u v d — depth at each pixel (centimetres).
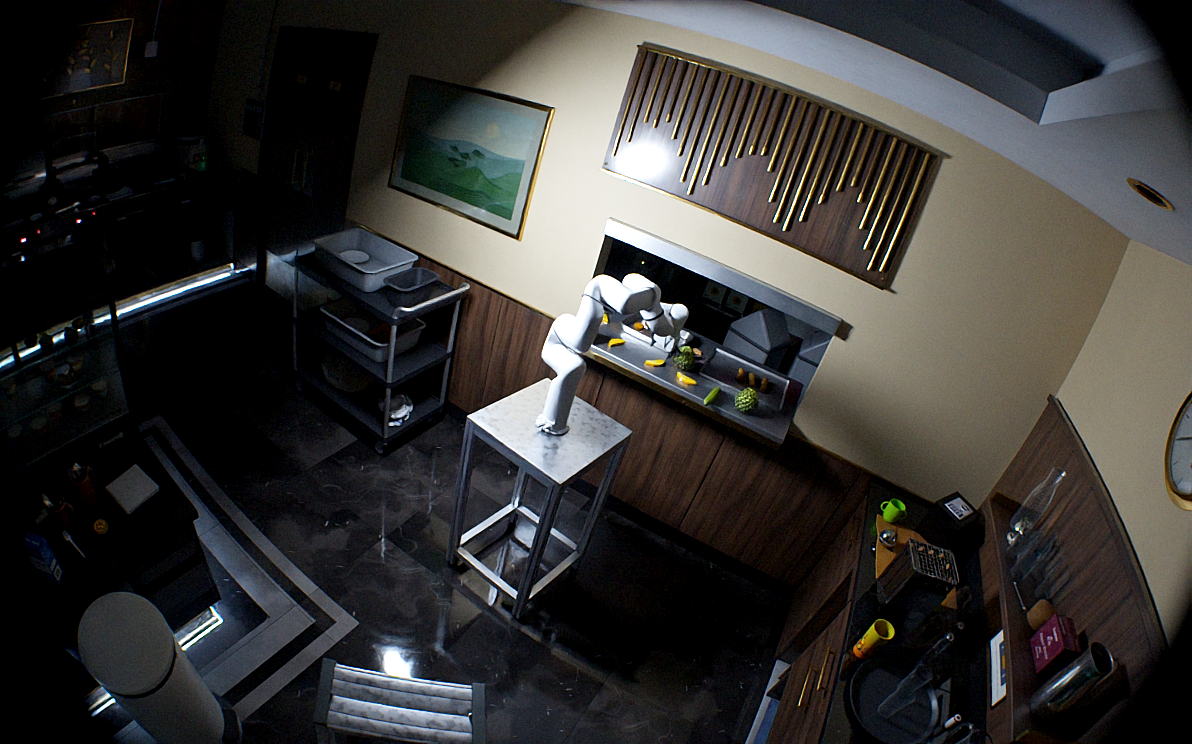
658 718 199.9
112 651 87.6
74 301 112.9
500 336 300.6
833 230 211.2
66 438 121.9
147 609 105.5
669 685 216.3
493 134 262.2
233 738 125.9
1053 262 173.3
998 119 111.7
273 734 140.6
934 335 207.1
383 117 289.7
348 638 191.6
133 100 295.5
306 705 157.7
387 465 286.2
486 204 277.3
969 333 199.7
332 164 324.6
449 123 270.8
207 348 312.8
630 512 302.5
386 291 270.7
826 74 191.9
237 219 389.8
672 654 232.0
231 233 394.5
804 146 203.6
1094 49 72.0
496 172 268.7
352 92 299.1
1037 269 177.8
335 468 270.9
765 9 113.2
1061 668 90.9
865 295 215.5
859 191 201.3
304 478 257.0
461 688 123.6
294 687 162.0
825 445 243.9
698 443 270.4
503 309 293.9
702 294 585.2
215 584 166.3
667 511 291.9
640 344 269.5
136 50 272.1
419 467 292.9
